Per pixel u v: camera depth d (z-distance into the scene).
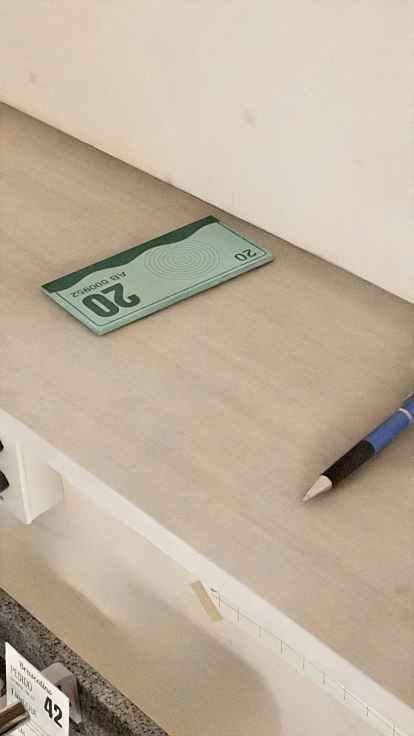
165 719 1.369
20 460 1.278
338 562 0.684
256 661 1.184
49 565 1.433
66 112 1.065
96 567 1.350
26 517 1.315
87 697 1.257
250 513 0.718
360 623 0.652
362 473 0.734
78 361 0.837
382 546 0.690
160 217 0.961
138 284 0.888
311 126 0.860
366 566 0.680
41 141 1.067
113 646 1.393
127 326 0.861
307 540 0.698
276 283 0.883
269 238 0.926
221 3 0.878
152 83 0.967
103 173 1.018
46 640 1.301
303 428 0.768
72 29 1.014
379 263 0.863
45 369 0.833
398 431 0.749
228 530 0.709
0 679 1.343
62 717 1.084
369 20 0.787
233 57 0.890
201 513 0.721
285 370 0.811
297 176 0.889
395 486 0.724
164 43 0.938
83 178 1.014
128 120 1.006
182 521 0.718
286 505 0.720
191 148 0.963
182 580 1.226
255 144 0.908
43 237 0.954
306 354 0.821
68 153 1.047
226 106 0.915
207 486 0.737
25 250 0.943
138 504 0.731
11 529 1.471
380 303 0.855
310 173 0.878
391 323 0.838
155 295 0.876
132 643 1.357
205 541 0.705
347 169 0.851
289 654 1.134
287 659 1.140
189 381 0.811
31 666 1.099
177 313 0.867
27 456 1.285
